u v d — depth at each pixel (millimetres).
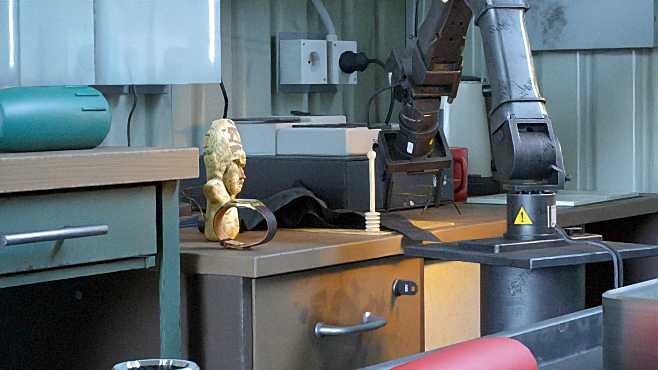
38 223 1725
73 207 1768
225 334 1969
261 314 1976
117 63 2522
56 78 2448
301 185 2507
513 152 1994
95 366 2094
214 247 2040
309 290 2058
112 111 2593
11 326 2178
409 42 3307
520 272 1960
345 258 2077
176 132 2721
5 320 2184
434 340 2371
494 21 2060
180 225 2346
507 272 1968
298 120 2737
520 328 562
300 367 2046
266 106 2927
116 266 1845
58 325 2128
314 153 2594
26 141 1779
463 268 2436
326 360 2093
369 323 2095
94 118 1851
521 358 463
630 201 2801
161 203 1903
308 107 3055
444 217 2488
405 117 2376
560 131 3123
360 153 2588
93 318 2092
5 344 2187
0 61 2398
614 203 2755
